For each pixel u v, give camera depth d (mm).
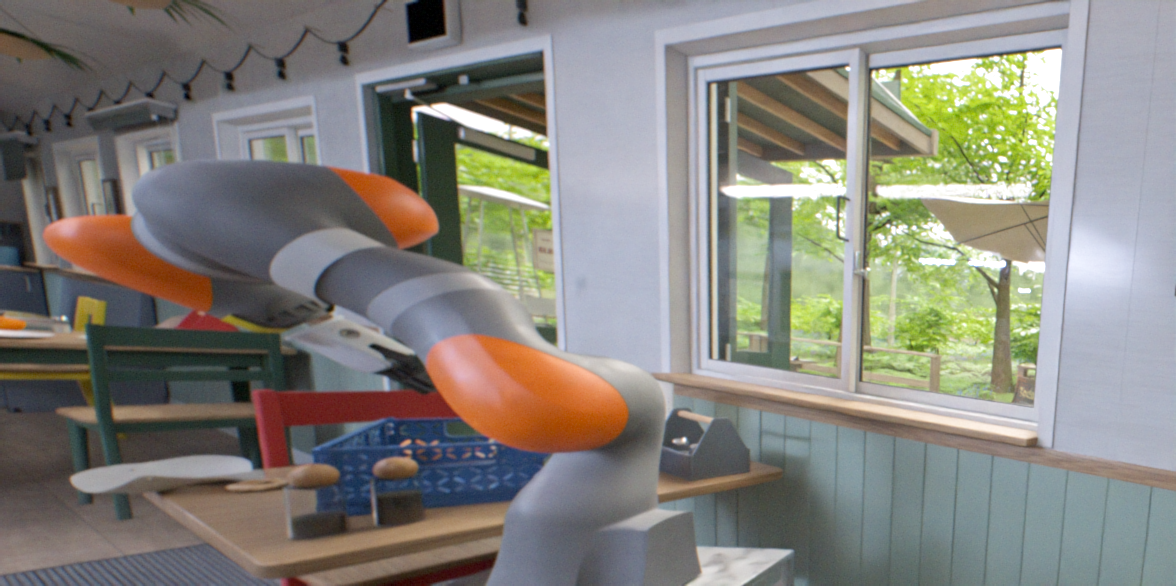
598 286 1584
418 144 2125
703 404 1452
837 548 1317
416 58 1846
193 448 2684
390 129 2058
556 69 1559
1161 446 989
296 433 2591
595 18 1472
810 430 1314
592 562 740
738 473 1201
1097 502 1044
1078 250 1013
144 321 3229
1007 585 1141
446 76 1816
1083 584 1072
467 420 639
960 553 1178
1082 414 1042
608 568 750
